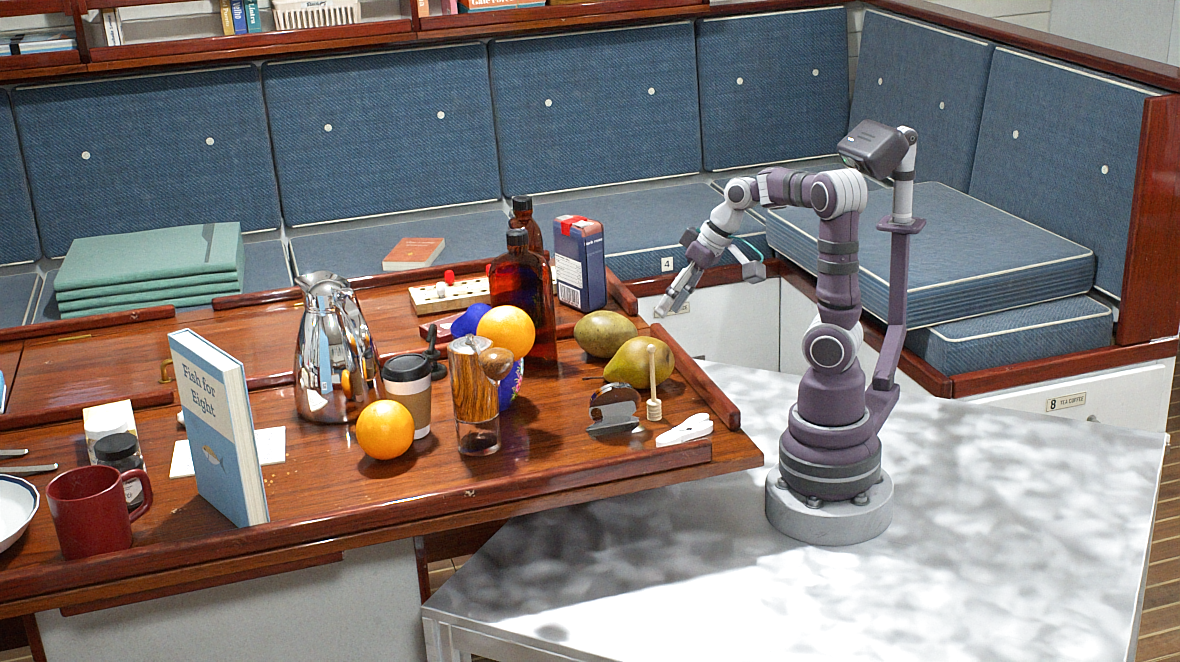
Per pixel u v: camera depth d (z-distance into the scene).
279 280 3.118
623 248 3.226
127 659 1.999
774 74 3.740
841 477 1.620
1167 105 2.531
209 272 2.956
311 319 1.740
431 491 1.526
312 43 3.202
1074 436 1.880
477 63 3.476
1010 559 1.594
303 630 2.076
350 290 1.708
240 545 1.462
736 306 3.329
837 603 1.525
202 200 3.350
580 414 1.762
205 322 2.134
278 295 2.200
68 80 3.207
